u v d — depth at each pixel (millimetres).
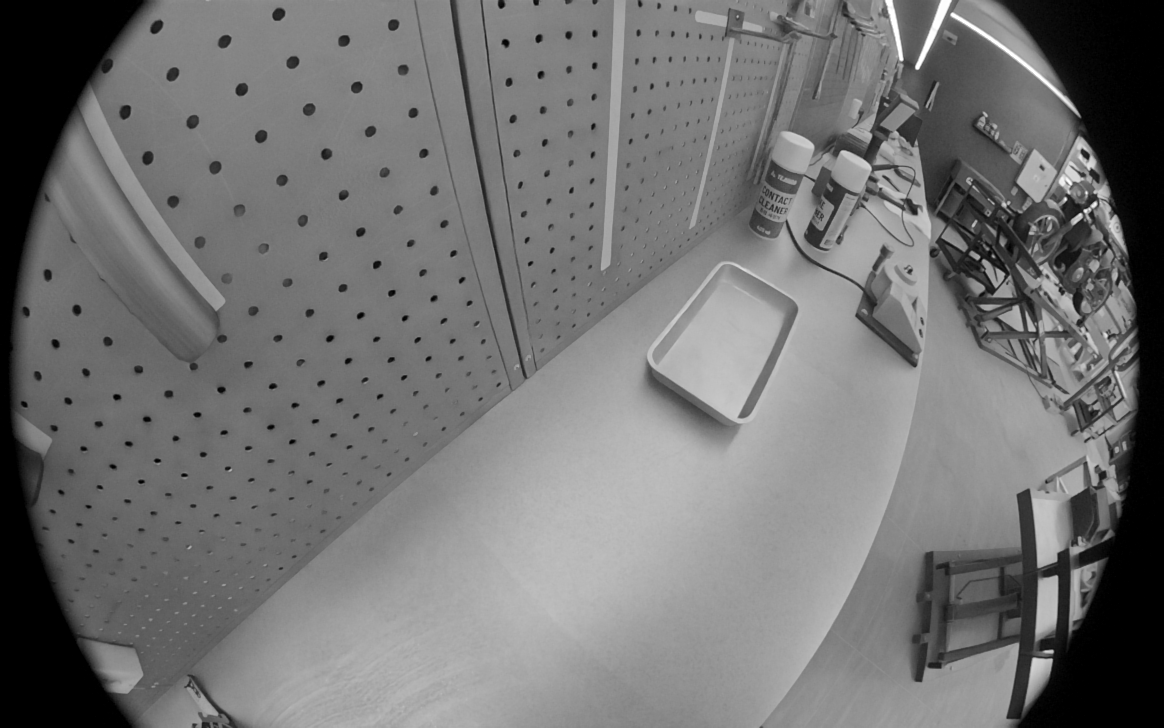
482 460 367
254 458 182
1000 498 1031
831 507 323
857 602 955
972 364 1573
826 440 368
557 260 319
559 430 386
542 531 327
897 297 414
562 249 314
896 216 712
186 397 122
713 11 212
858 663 807
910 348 430
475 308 280
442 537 321
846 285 522
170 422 116
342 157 132
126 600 89
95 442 69
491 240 247
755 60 311
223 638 213
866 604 941
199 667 177
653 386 414
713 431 382
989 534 942
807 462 355
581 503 342
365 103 121
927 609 833
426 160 168
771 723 745
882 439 362
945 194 2564
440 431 348
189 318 90
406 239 193
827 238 540
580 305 402
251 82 73
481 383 353
